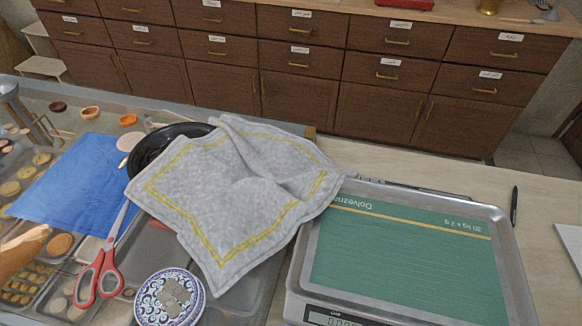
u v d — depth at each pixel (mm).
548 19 1453
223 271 524
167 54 2022
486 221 540
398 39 1609
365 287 459
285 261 616
